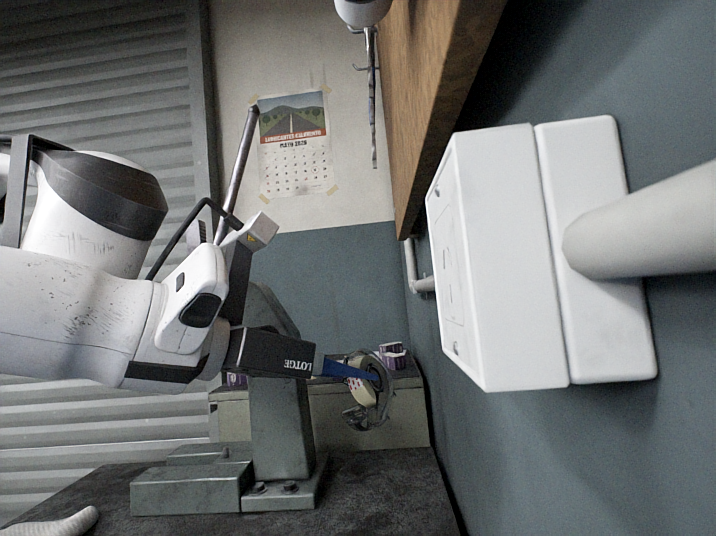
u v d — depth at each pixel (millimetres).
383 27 521
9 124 1526
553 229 113
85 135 1490
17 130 1526
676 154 94
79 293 266
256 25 1481
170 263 1391
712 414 91
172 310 288
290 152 1422
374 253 1359
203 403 1321
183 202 1418
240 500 556
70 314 259
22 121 1520
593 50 123
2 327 240
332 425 792
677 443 103
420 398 778
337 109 1418
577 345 109
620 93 112
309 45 1451
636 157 108
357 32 671
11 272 249
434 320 598
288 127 1432
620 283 109
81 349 265
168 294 308
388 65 500
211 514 556
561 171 113
